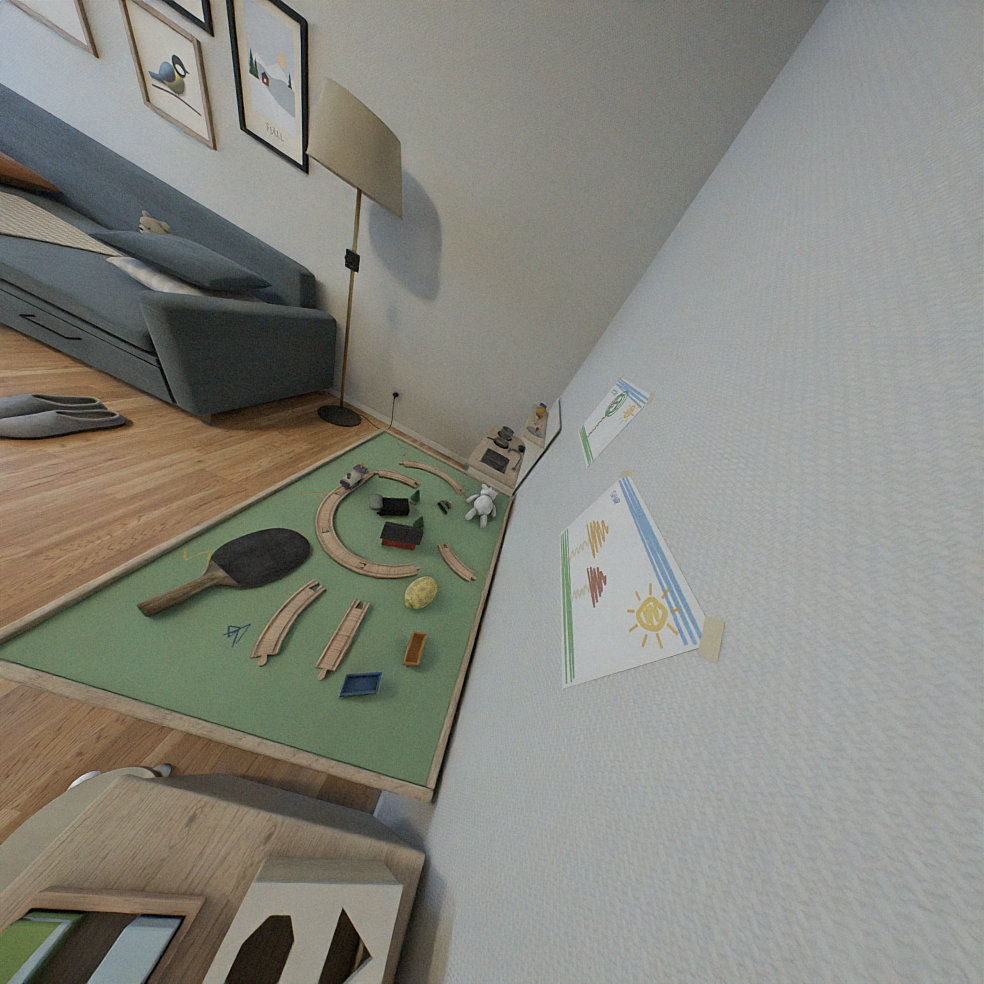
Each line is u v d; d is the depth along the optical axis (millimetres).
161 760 589
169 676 399
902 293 200
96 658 380
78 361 1183
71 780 528
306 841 325
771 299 332
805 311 274
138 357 1058
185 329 977
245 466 1203
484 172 1152
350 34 1000
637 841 174
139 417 1131
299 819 337
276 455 1328
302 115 1135
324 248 1426
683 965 132
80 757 548
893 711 116
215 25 1043
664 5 859
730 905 129
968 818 93
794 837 122
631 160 1061
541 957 188
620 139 1035
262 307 1219
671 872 152
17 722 543
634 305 1073
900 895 97
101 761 556
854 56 469
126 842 276
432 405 1877
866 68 413
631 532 341
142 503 916
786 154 513
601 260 1257
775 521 198
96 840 270
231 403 1277
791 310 293
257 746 384
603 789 210
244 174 1300
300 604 535
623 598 294
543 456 1156
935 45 304
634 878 165
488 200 1203
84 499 849
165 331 950
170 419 1193
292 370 1490
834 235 293
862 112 363
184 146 1277
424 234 1315
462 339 1578
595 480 530
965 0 298
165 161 1324
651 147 1033
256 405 1511
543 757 282
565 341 1488
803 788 127
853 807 113
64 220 1239
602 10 882
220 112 1186
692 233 840
